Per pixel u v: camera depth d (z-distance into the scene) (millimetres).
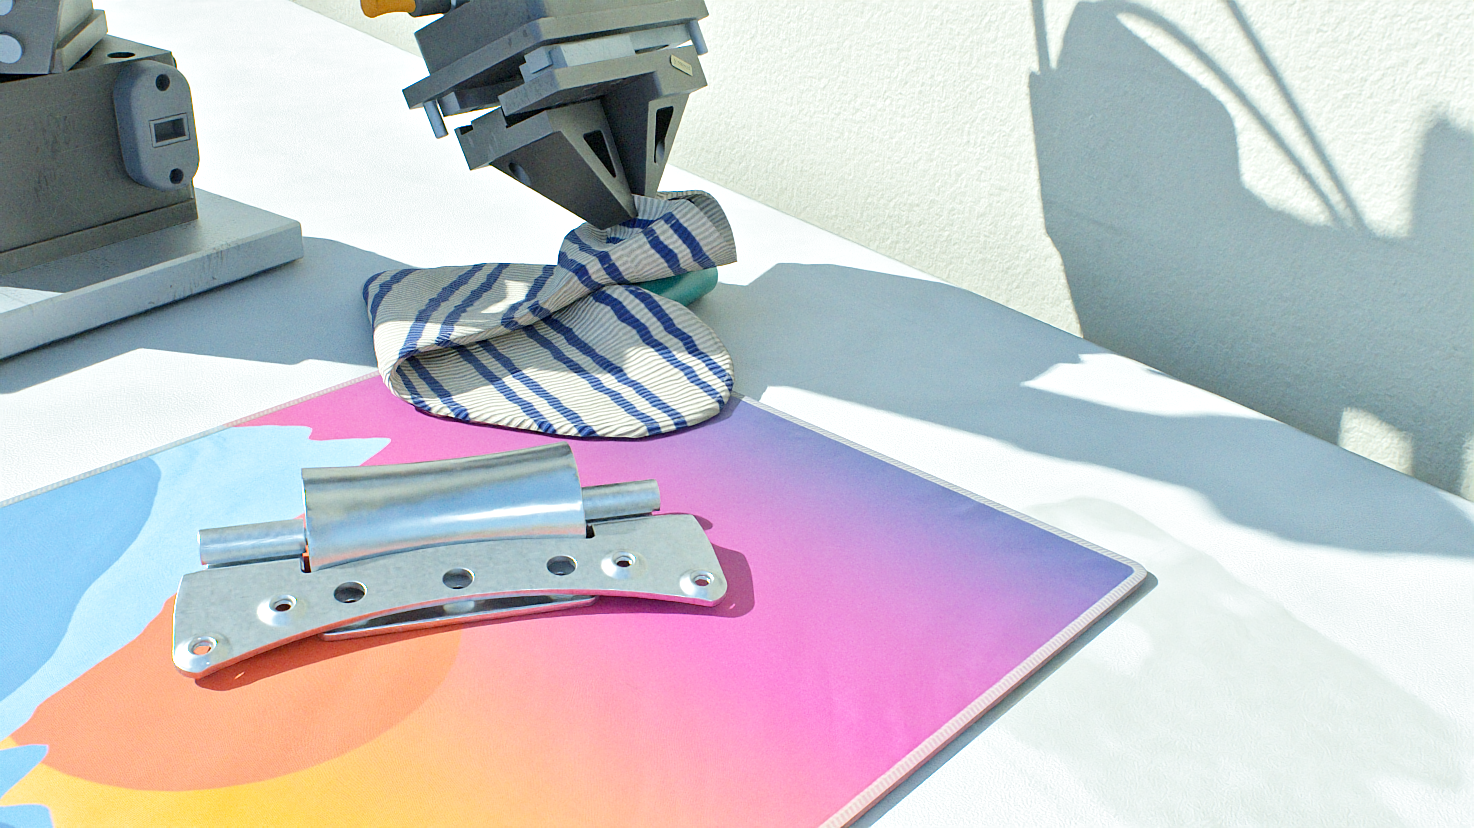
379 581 376
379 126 780
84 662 356
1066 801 330
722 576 389
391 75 876
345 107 810
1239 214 537
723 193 705
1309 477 472
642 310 521
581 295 530
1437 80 471
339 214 655
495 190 694
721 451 465
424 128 781
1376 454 520
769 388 514
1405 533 443
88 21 555
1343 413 526
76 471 442
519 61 508
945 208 651
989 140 621
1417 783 341
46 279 527
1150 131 558
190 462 445
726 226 573
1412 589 415
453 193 688
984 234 637
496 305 549
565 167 532
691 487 444
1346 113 496
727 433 476
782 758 334
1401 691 372
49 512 416
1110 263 588
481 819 313
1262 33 512
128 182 561
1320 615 401
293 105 808
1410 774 344
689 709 349
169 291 550
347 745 332
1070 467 471
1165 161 556
